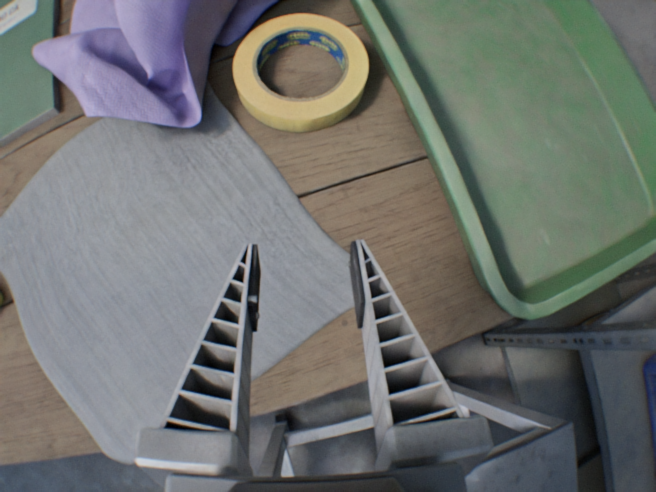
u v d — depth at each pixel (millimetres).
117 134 350
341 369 320
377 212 345
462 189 289
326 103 336
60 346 311
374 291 158
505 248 341
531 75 379
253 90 337
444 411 110
